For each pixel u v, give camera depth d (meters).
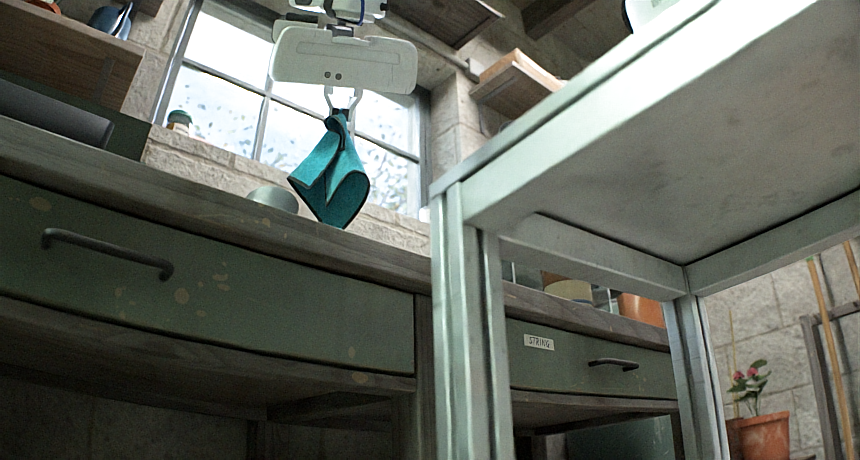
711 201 0.476
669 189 0.454
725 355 2.070
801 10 0.218
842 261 1.778
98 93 0.957
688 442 0.551
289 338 0.549
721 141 0.387
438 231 0.436
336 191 0.660
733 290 2.124
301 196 0.719
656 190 0.455
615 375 0.953
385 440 1.237
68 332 0.402
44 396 0.768
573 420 1.336
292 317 0.561
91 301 0.419
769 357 1.917
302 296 0.578
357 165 0.660
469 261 0.405
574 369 0.871
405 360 0.643
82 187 0.431
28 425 0.728
